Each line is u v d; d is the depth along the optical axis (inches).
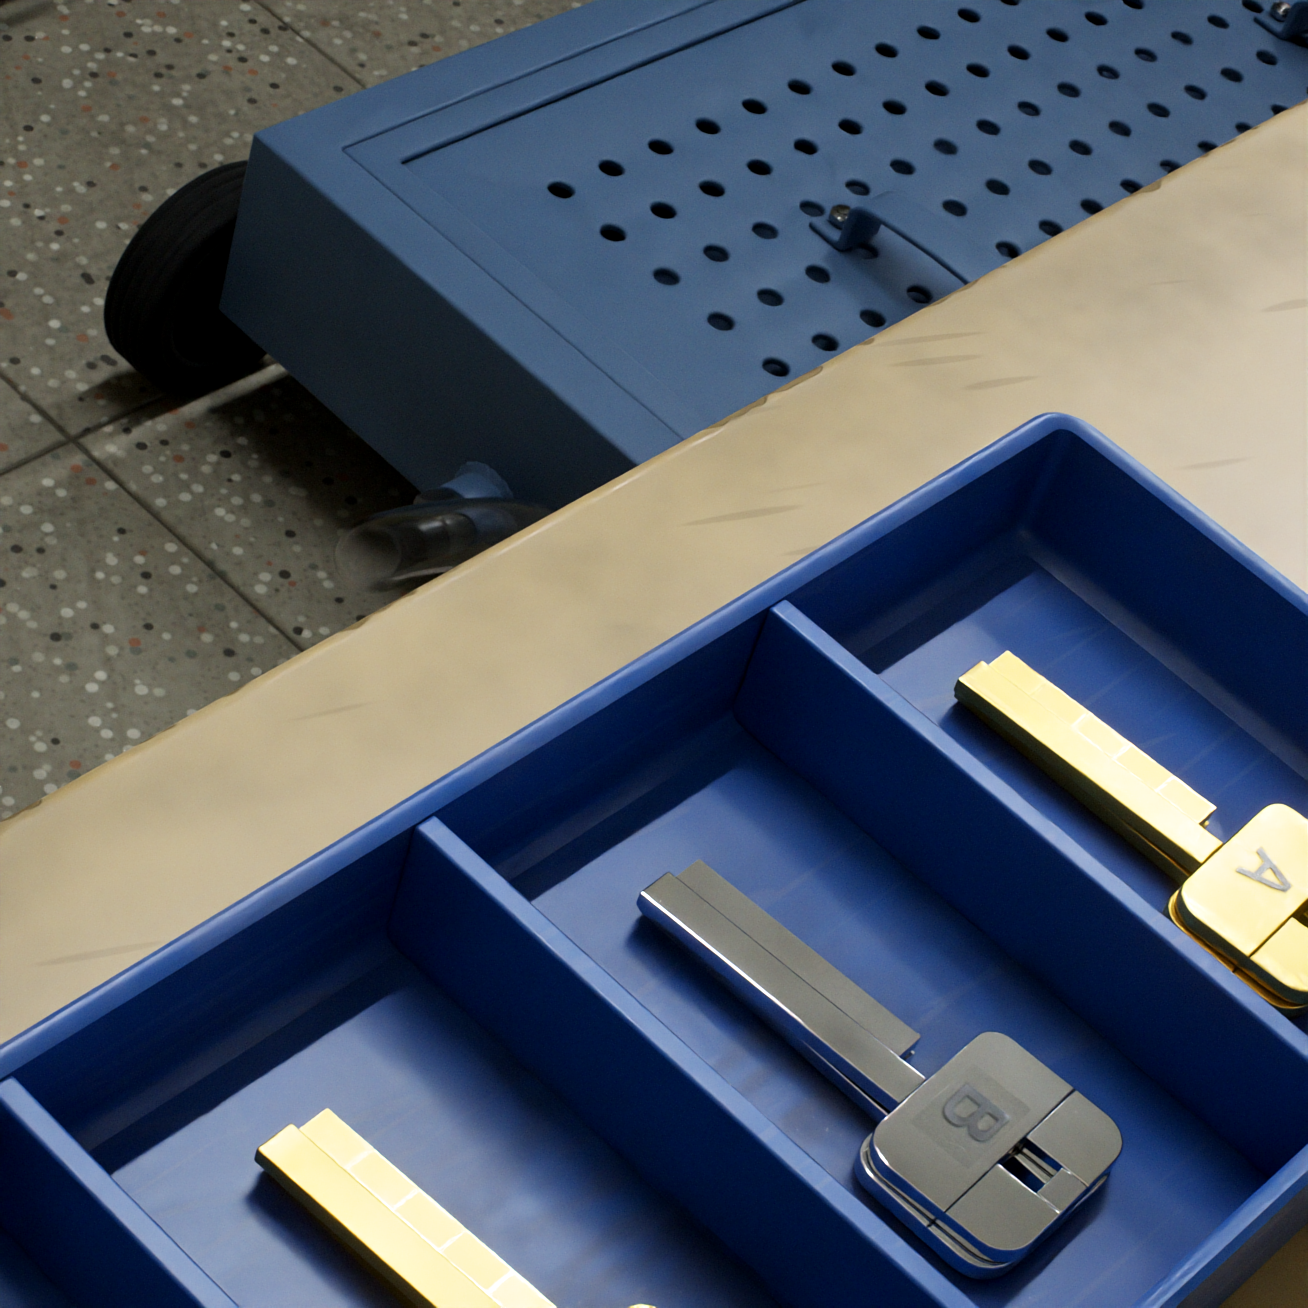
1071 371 17.73
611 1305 12.85
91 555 63.76
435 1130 13.22
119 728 60.94
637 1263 13.01
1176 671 16.11
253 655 62.99
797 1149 12.68
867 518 15.25
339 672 14.97
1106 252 18.55
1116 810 15.14
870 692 14.49
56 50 74.24
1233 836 15.11
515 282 60.83
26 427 65.73
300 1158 12.71
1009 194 66.74
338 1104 13.20
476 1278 12.53
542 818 14.32
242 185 64.67
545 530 15.92
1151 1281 13.54
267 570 64.62
